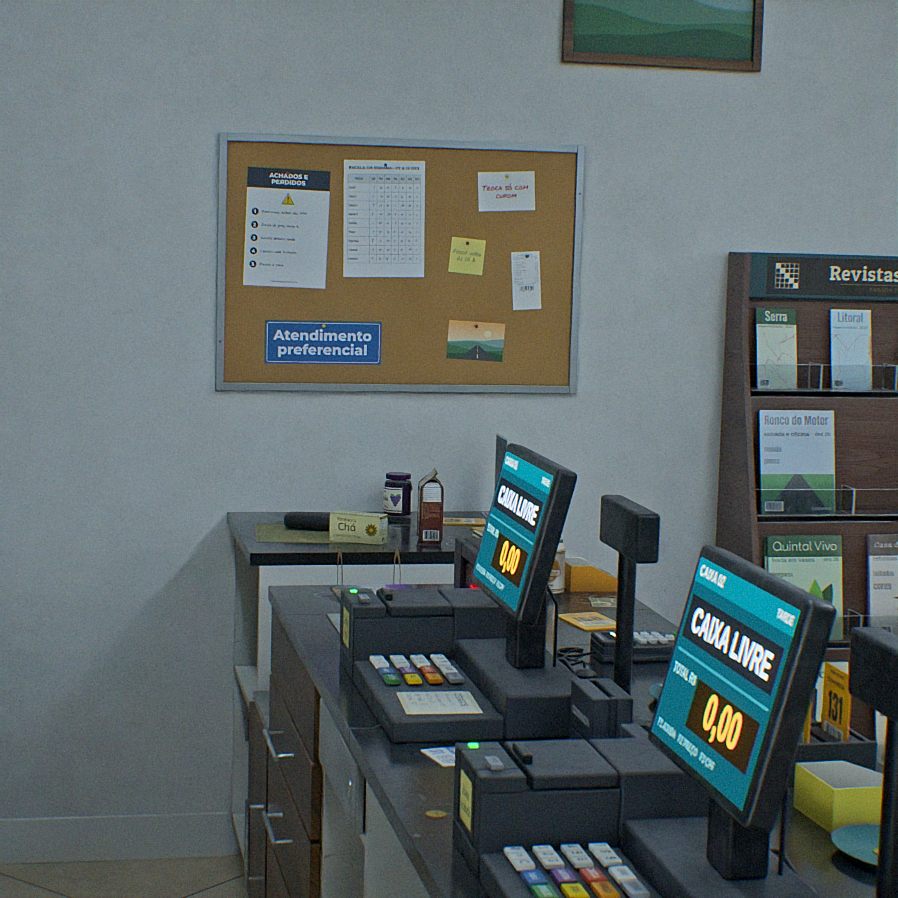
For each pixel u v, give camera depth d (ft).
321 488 16.218
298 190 15.823
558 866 7.050
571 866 7.127
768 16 16.501
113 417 15.788
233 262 15.790
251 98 15.693
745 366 16.269
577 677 9.636
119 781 16.177
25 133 15.361
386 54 15.873
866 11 16.676
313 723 10.783
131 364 15.764
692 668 6.958
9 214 15.415
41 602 15.856
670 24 16.304
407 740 9.157
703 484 16.911
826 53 16.649
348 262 15.981
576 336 16.447
